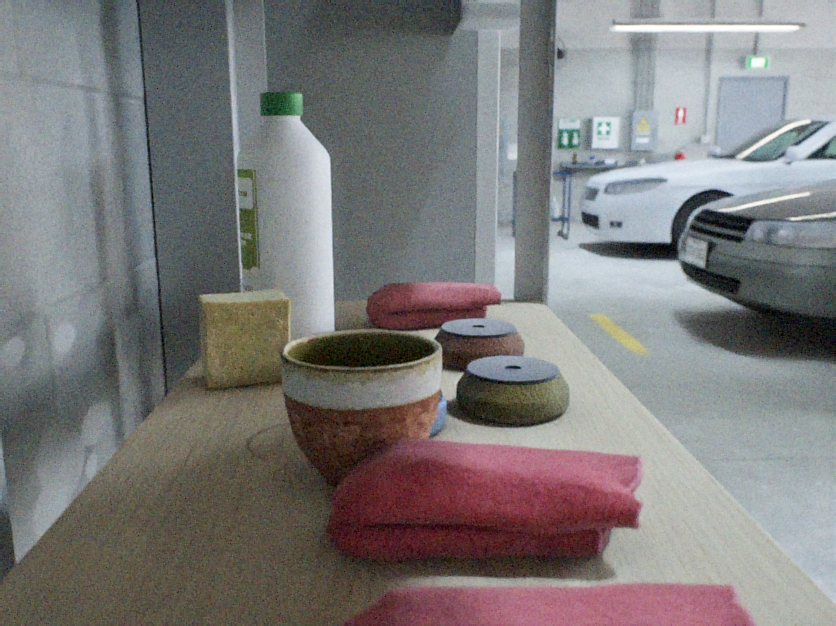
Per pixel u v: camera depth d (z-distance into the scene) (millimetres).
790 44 11415
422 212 1070
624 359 4387
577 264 7832
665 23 10029
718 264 4636
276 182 690
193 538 382
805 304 4222
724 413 3508
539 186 941
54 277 749
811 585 340
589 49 11331
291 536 383
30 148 702
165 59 1018
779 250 4258
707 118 11591
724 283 4660
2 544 436
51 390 743
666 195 7851
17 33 680
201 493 431
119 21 937
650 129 11465
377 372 395
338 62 1026
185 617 318
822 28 11385
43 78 730
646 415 552
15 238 672
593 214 8616
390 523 357
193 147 1042
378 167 1055
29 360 695
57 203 757
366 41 1022
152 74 1021
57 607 326
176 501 421
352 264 1081
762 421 3406
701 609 261
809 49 11439
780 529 2456
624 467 379
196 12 1007
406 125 1045
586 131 11569
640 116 11421
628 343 4738
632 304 5882
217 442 505
